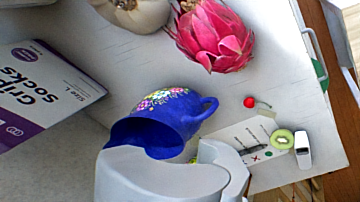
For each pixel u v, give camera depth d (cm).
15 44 26.6
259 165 53.0
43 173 31.4
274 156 51.6
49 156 32.6
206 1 24.5
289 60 36.1
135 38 30.8
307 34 99.4
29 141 31.0
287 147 44.4
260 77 37.5
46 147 32.5
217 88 37.7
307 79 39.0
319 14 102.1
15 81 25.4
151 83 35.5
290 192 130.5
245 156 50.2
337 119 148.1
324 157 54.4
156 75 34.8
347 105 141.1
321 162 55.6
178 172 13.0
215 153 17.8
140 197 10.8
